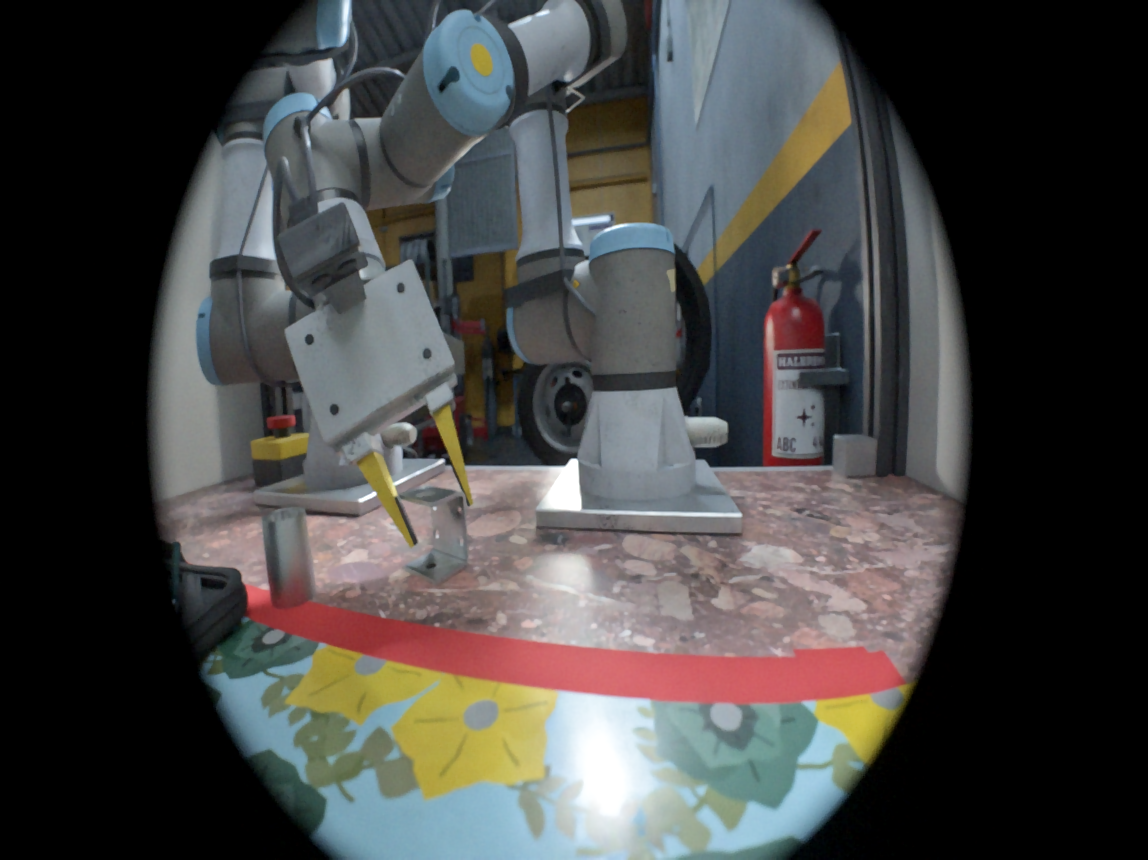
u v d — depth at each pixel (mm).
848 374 720
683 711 140
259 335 386
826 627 176
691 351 1979
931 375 336
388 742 131
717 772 114
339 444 253
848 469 403
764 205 1170
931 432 337
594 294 362
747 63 1195
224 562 268
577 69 341
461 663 175
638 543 292
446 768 122
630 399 346
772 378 796
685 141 2596
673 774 116
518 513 368
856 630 169
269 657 169
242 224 375
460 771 121
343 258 201
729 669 160
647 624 197
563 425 1948
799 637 173
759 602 205
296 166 246
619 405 349
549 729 137
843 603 192
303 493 402
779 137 1002
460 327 4996
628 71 5506
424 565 266
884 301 376
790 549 261
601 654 177
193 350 473
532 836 100
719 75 1570
